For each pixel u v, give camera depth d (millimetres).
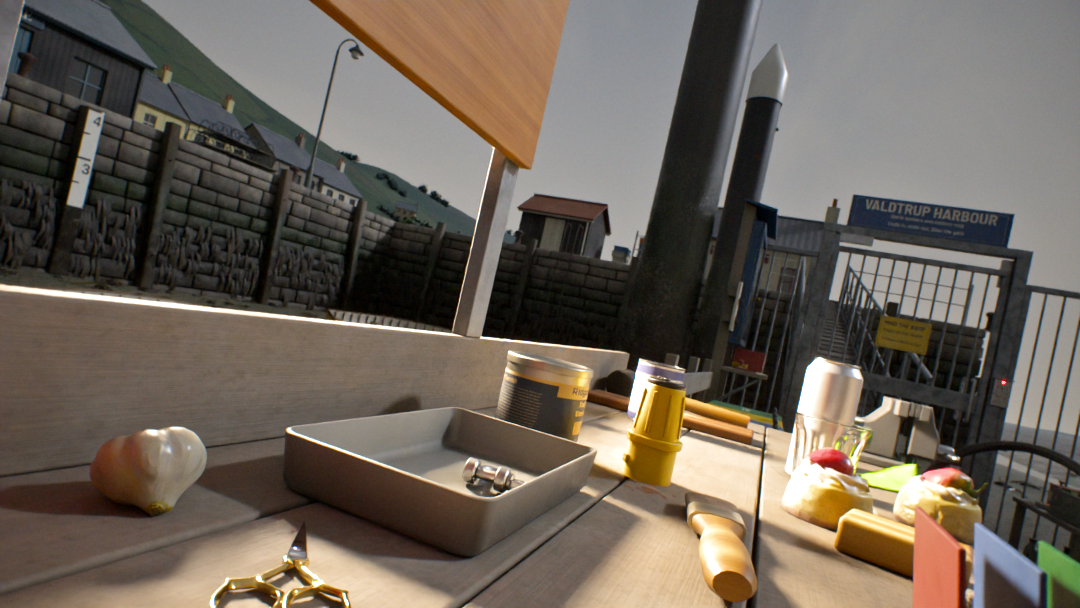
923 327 4360
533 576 323
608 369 1366
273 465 404
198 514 307
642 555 391
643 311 3857
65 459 324
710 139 3832
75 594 222
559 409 595
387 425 465
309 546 301
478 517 319
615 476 592
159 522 290
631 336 3892
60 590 222
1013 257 4203
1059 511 3467
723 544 371
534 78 708
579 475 477
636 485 572
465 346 715
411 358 614
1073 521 3298
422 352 631
